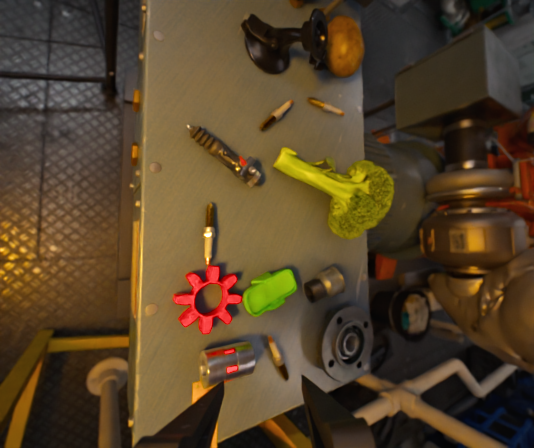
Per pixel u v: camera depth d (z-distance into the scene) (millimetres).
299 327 424
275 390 393
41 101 910
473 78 783
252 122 401
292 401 408
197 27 363
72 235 933
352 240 504
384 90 2005
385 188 360
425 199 1051
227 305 361
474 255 775
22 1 901
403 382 845
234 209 376
